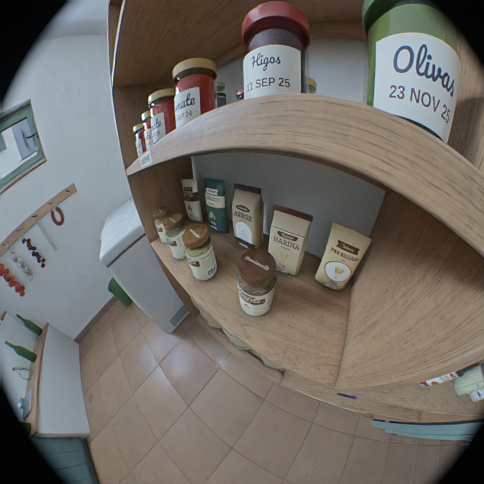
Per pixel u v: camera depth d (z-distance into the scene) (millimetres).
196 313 945
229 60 201
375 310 150
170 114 164
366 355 118
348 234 246
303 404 496
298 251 317
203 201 679
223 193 434
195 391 569
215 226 521
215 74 123
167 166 456
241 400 557
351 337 196
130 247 469
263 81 62
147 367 599
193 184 502
